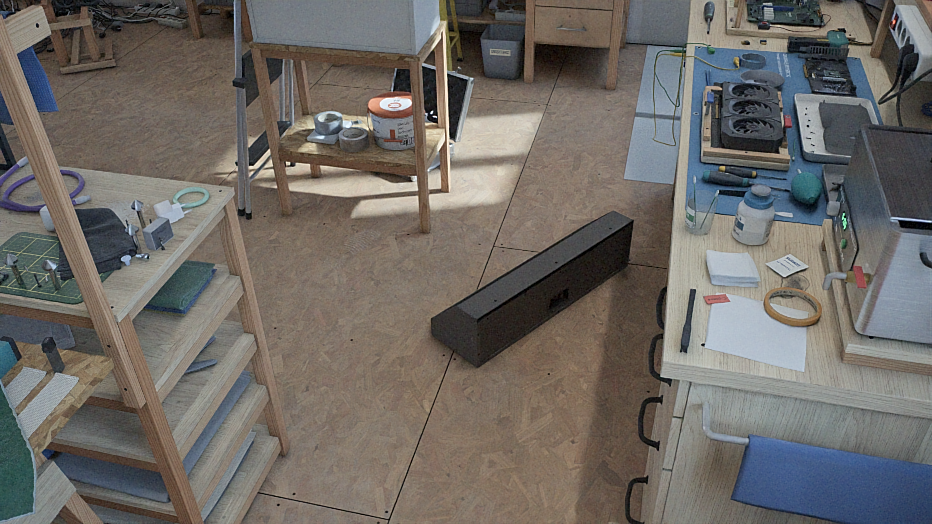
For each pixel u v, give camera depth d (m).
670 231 3.089
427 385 2.456
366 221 3.191
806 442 1.289
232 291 1.839
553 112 3.929
